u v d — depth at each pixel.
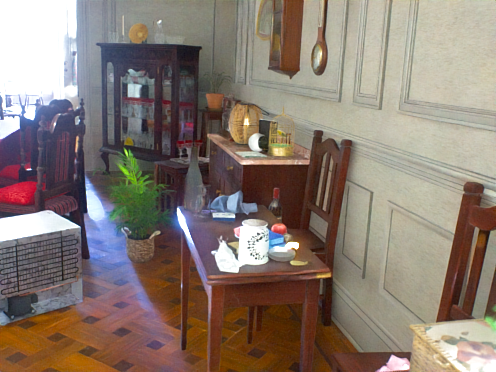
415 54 2.198
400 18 2.310
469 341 1.116
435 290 2.076
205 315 2.978
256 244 1.781
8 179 4.071
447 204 1.995
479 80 1.814
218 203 2.410
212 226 2.199
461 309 1.775
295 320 2.969
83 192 4.824
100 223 4.564
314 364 2.534
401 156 2.259
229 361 2.525
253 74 4.761
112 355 2.529
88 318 2.879
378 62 2.506
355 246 2.765
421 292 2.171
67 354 2.519
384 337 2.437
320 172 3.035
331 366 2.524
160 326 2.829
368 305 2.629
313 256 1.903
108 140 6.705
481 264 1.696
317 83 3.262
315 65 3.217
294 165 3.238
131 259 3.667
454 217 1.955
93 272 3.505
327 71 3.107
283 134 3.304
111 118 6.663
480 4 1.806
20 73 14.363
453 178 1.931
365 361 1.753
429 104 2.092
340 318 2.911
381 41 2.451
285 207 3.285
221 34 6.163
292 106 3.725
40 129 3.149
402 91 2.284
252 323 2.662
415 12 2.184
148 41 6.566
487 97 1.776
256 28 4.503
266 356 2.584
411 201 2.238
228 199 2.395
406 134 2.272
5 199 3.334
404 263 2.297
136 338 2.695
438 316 1.860
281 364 2.520
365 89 2.639
